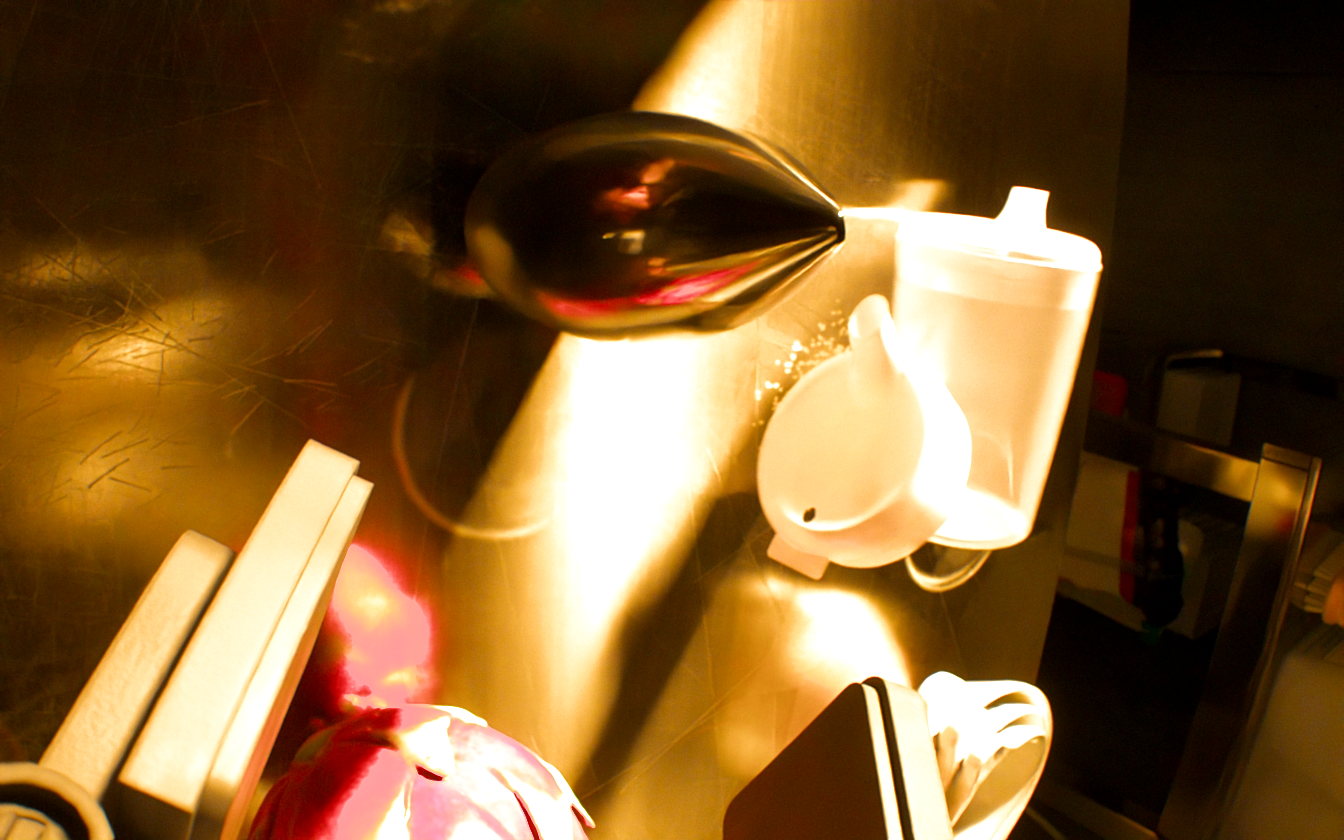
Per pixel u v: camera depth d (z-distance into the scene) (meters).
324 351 0.226
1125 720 1.271
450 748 0.201
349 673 0.249
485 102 0.234
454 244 0.239
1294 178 1.535
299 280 0.217
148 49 0.181
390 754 0.193
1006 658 0.454
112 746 0.054
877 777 0.082
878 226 0.328
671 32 0.261
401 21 0.215
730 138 0.168
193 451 0.211
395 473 0.245
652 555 0.303
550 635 0.287
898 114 0.321
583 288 0.185
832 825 0.085
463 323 0.246
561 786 0.221
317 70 0.207
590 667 0.299
